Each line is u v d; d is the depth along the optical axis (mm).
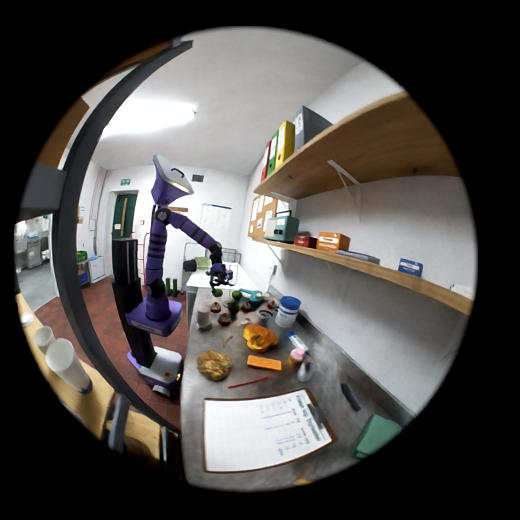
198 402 189
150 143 1144
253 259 1619
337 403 165
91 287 1404
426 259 120
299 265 756
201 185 2245
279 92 459
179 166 2036
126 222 2160
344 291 426
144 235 2155
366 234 350
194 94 486
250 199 2102
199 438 85
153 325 526
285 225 657
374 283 305
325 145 244
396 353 143
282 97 511
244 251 2096
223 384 267
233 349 422
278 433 113
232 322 594
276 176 546
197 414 153
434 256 91
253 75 306
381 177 237
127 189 1822
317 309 560
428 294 52
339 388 220
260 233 1442
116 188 1719
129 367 642
